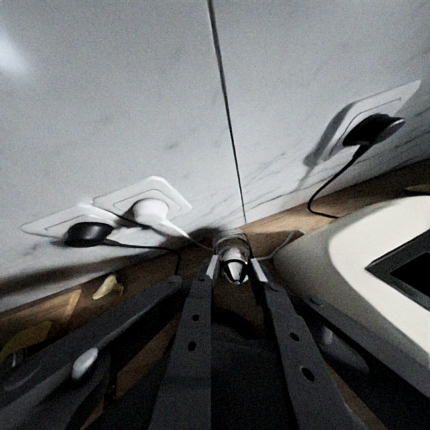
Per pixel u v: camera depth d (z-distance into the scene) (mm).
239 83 78
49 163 83
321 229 110
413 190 250
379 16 71
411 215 86
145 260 318
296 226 272
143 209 118
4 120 63
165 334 198
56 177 92
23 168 81
